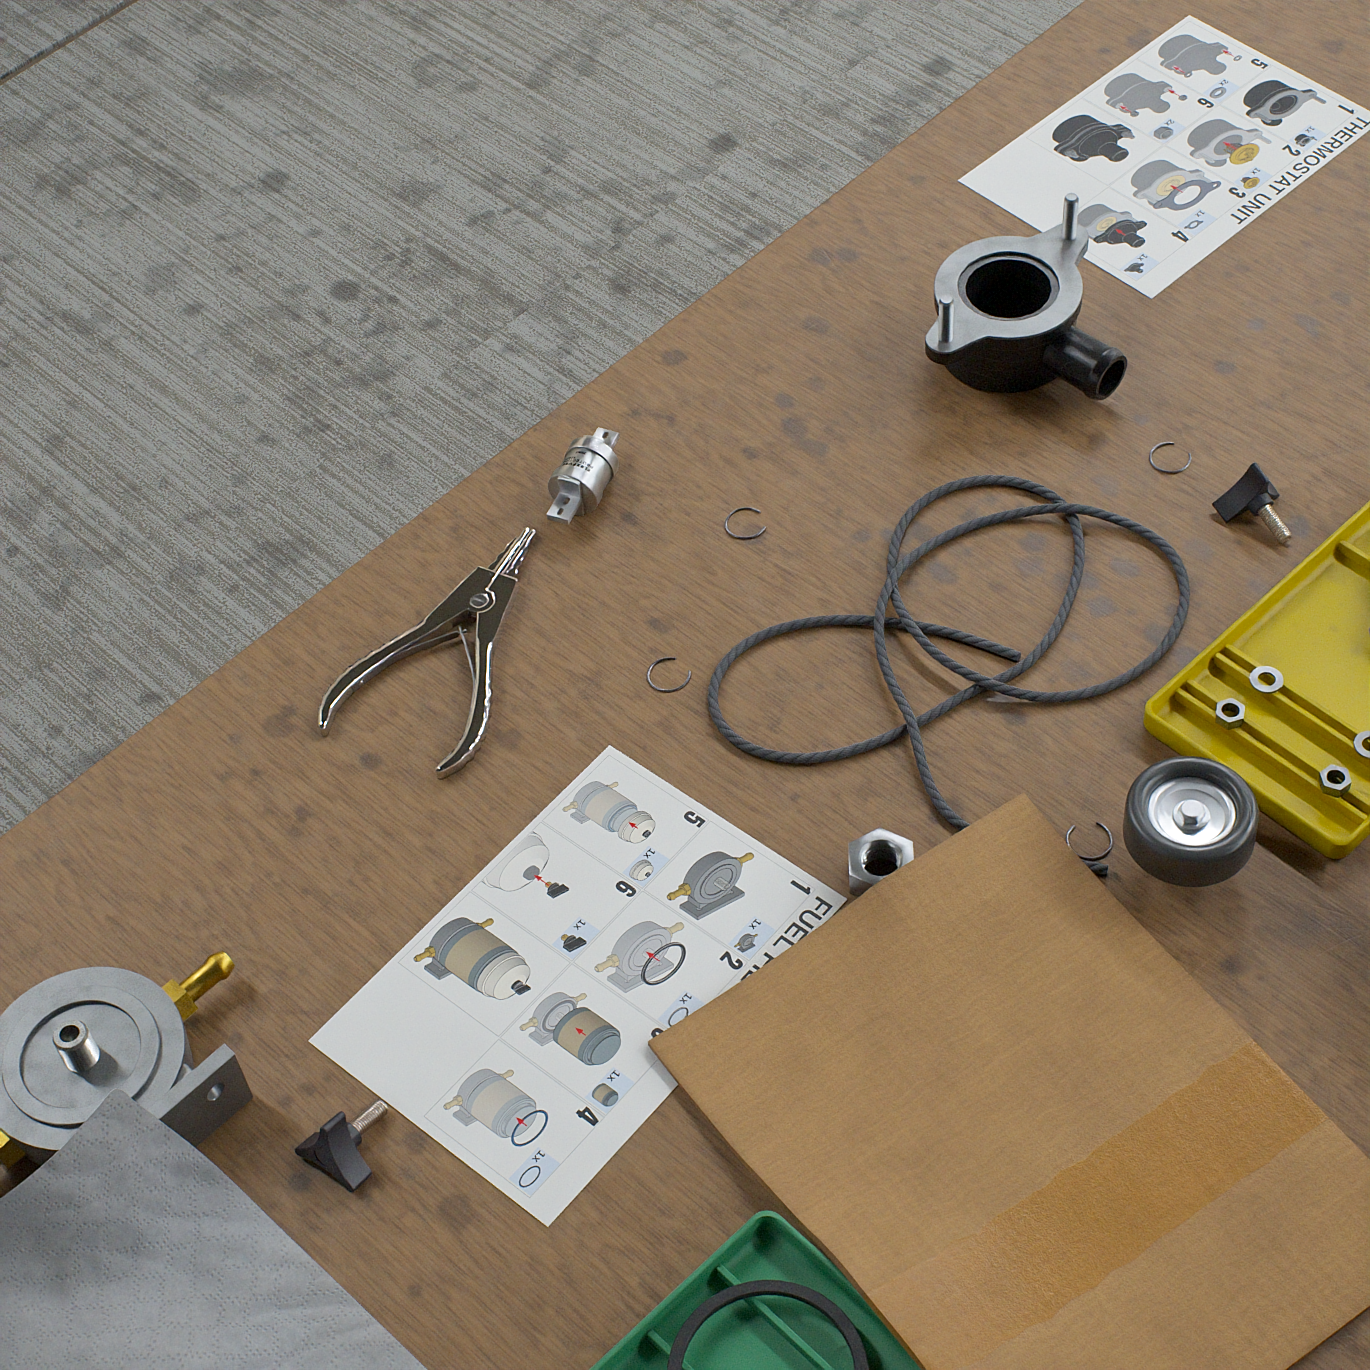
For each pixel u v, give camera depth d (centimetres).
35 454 263.1
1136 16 154.0
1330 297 137.5
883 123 287.0
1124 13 154.3
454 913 116.1
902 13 299.4
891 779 119.2
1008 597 125.7
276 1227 106.6
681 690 123.5
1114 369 132.8
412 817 119.8
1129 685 121.7
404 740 122.7
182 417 265.0
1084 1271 102.4
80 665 244.5
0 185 291.2
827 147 285.1
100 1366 103.3
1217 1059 108.2
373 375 267.0
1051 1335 100.5
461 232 280.3
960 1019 110.2
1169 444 131.5
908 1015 110.4
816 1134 107.2
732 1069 109.5
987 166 146.2
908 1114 107.5
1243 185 143.6
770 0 302.8
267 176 288.8
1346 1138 105.4
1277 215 141.9
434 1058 111.3
